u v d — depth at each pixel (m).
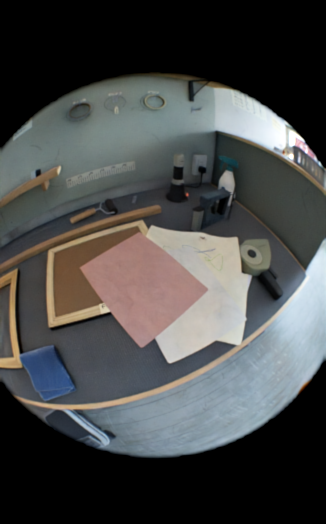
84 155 0.509
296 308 1.244
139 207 0.673
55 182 0.532
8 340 0.294
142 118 0.467
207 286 0.426
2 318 0.337
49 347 0.296
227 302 0.387
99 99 0.314
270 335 1.121
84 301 0.389
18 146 0.286
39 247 0.510
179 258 0.479
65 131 0.379
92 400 0.242
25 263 0.491
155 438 0.609
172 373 0.296
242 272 0.460
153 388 0.274
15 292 0.387
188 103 0.437
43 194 0.539
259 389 0.805
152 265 0.452
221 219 0.619
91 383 0.272
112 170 0.618
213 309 0.370
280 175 0.432
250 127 0.603
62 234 0.547
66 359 0.302
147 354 0.326
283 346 1.018
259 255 0.453
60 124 0.338
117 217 0.594
